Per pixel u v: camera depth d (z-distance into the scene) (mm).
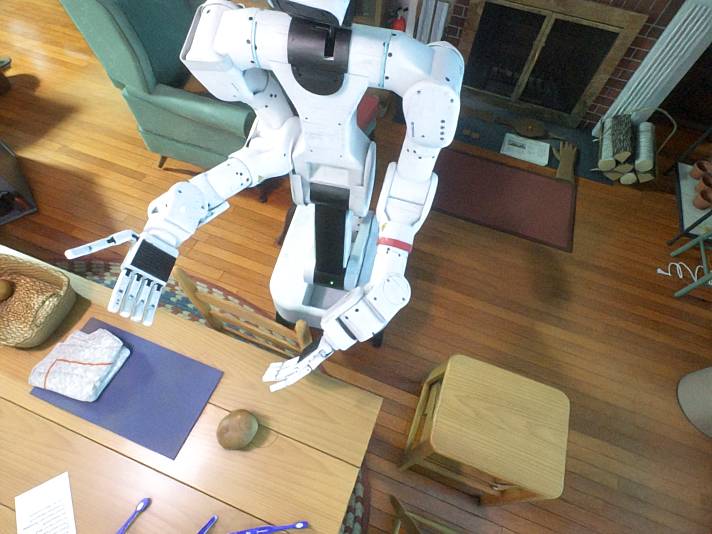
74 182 2246
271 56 714
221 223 2150
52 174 2269
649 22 2114
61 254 1998
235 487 881
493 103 2786
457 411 1101
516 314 1956
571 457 1627
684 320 1989
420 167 899
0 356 1004
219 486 881
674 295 2063
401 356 1813
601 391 1777
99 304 1092
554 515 1516
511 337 1891
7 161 2096
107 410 947
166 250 756
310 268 1405
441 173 2426
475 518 1497
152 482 878
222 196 888
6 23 3029
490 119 2691
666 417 1732
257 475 896
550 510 1524
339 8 589
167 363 1012
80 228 2086
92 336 1024
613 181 2480
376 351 1819
